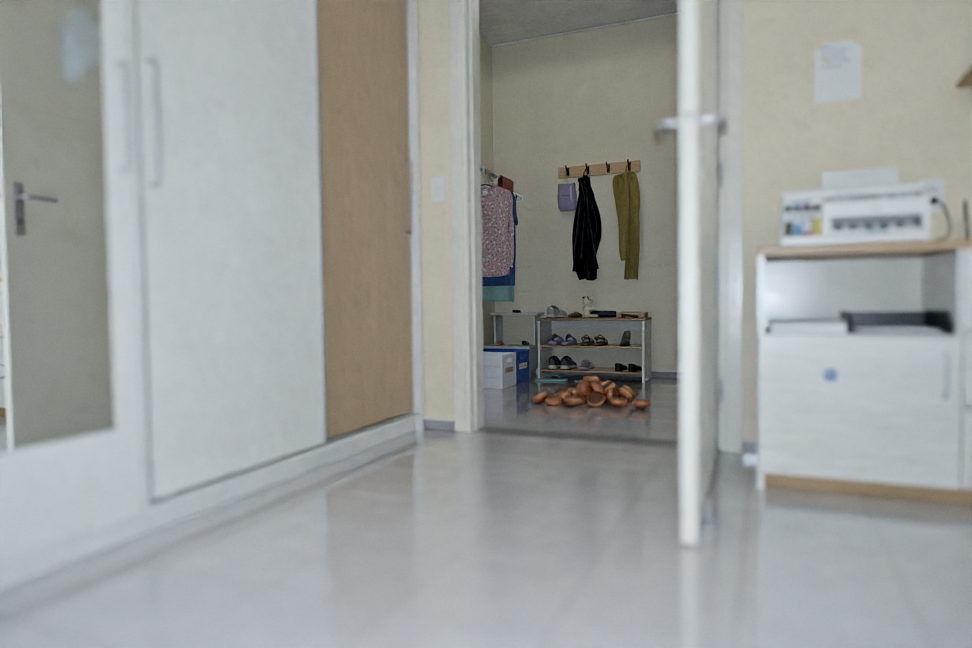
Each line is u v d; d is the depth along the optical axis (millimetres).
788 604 1299
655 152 4928
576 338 5223
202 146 1882
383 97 2829
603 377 5043
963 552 1549
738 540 1642
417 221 3039
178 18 1804
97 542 1617
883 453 1935
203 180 1886
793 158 2454
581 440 2819
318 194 2371
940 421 1876
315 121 2354
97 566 1529
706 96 1898
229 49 1976
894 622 1222
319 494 2078
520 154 5349
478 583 1412
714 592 1355
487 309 5338
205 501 1929
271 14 2143
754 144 2505
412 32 3012
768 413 2054
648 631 1200
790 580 1408
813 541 1630
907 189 1960
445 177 3018
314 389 2354
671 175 4889
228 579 1449
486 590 1378
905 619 1233
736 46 2509
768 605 1296
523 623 1236
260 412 2102
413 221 2998
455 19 2964
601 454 2563
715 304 2396
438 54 3014
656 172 4931
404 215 2996
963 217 2255
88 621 1264
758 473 2090
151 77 1726
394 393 2920
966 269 1838
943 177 2273
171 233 1785
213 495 1957
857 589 1361
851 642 1154
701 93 1711
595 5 4696
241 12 2021
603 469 2338
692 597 1334
